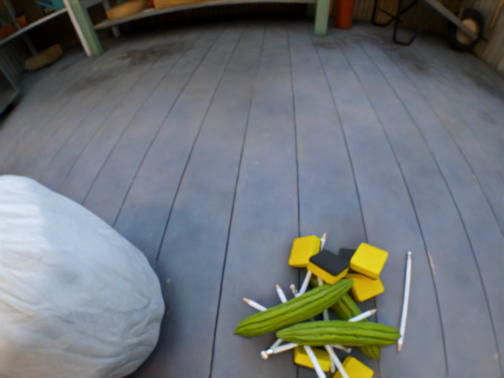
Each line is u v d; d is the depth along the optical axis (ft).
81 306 0.468
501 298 0.927
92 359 0.468
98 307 0.522
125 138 2.002
